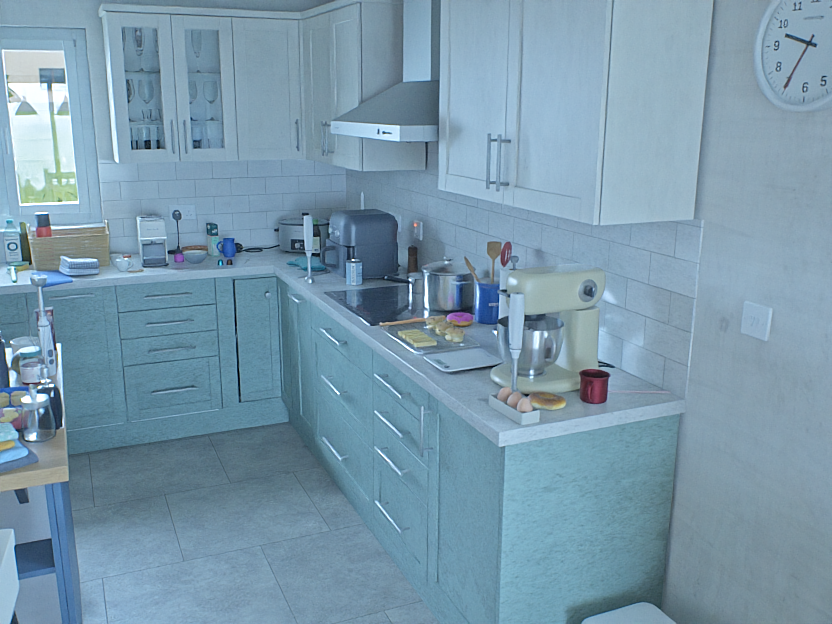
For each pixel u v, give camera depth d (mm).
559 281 2342
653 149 2098
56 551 2182
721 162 2119
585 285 2382
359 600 2903
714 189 2152
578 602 2350
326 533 3353
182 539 3300
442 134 2833
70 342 3909
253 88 4213
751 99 2007
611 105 2014
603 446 2245
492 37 2468
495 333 2969
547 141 2249
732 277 2124
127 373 4047
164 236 4125
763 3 1944
